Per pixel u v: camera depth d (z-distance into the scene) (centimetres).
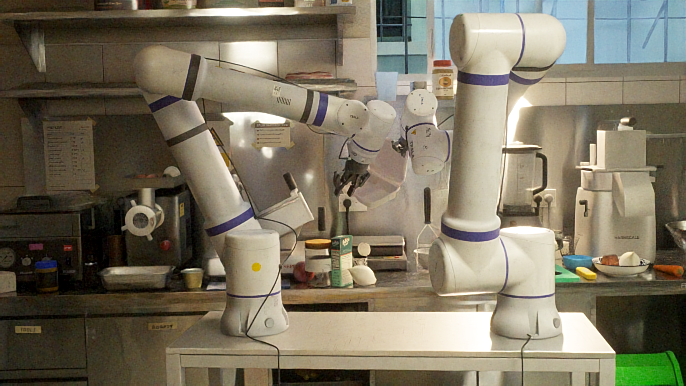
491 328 220.4
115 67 338.3
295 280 293.6
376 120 244.8
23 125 338.6
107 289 281.4
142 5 314.2
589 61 345.5
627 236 302.3
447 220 208.7
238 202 239.0
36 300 275.8
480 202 203.8
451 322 232.2
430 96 246.5
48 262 280.8
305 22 332.1
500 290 214.6
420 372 286.2
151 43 337.4
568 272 289.9
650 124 343.8
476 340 212.2
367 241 320.9
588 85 342.8
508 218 320.1
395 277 295.2
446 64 329.0
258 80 224.5
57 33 336.8
